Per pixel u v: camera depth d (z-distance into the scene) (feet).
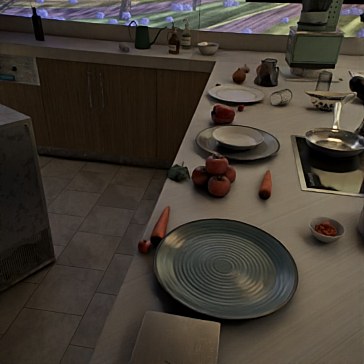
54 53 8.934
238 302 2.349
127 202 8.741
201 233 2.916
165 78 8.788
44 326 5.775
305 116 5.406
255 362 2.043
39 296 6.267
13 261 6.232
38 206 6.233
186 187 3.585
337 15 7.166
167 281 2.435
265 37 9.224
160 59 8.552
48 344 5.519
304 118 5.334
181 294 2.355
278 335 2.193
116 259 7.060
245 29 9.227
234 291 2.425
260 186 3.533
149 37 9.698
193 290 2.418
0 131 5.311
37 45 8.941
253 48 9.388
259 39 9.268
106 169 10.101
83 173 9.869
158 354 1.961
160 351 1.976
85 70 9.044
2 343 5.533
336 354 2.112
